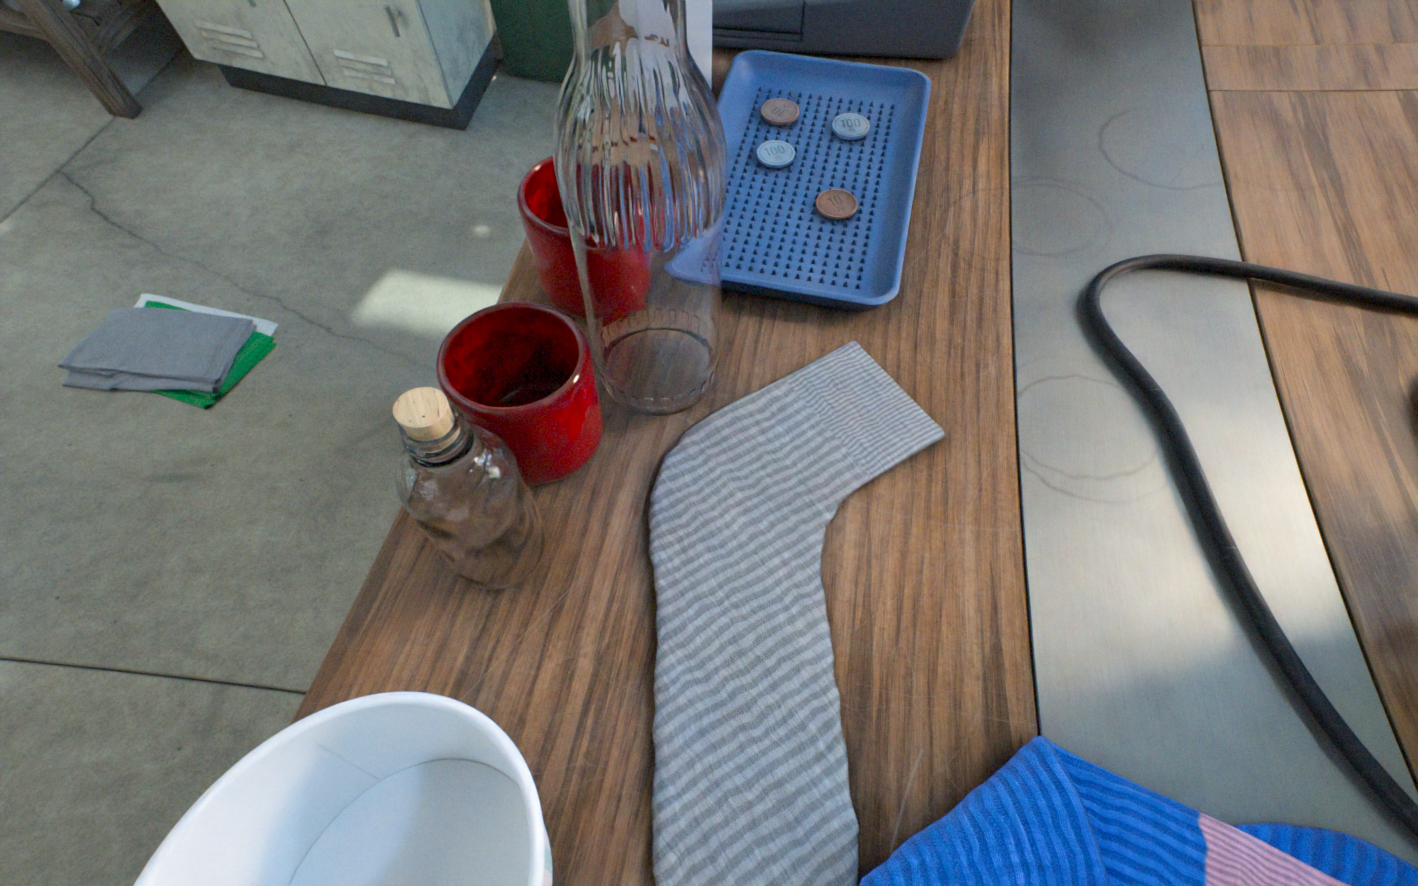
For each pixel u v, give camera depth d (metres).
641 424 0.342
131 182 1.763
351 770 0.238
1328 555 0.316
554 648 0.285
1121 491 0.326
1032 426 0.344
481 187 1.805
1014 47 0.504
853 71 0.470
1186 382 0.358
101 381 1.454
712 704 0.269
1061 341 0.371
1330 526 0.321
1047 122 0.463
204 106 1.916
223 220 1.714
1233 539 0.308
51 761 1.125
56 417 1.428
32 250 1.642
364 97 1.898
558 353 0.322
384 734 0.229
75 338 1.526
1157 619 0.295
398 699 0.211
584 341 0.293
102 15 1.808
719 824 0.249
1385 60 0.486
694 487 0.318
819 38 0.489
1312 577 0.307
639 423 0.342
